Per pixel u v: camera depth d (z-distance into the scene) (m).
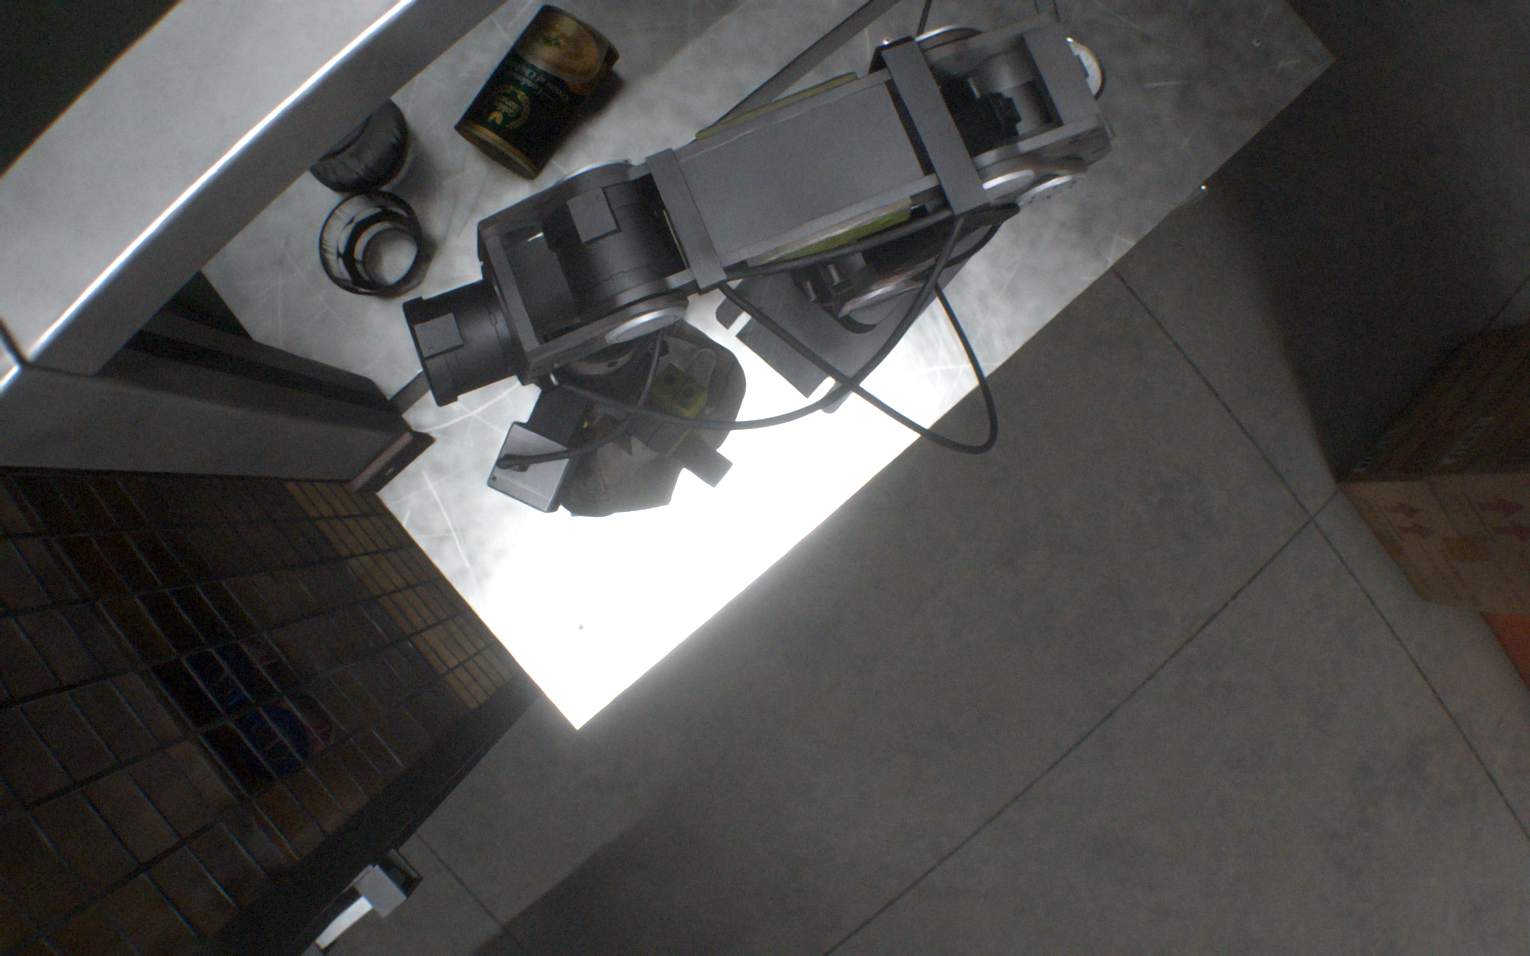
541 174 1.022
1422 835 1.778
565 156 1.023
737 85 1.024
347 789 1.165
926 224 0.570
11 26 0.721
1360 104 1.814
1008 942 1.774
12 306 0.396
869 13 1.047
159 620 1.170
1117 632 1.789
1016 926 1.775
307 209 1.021
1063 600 1.790
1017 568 1.791
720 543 1.013
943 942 1.774
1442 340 1.802
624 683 1.010
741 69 1.025
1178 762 1.783
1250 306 1.803
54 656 0.651
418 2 0.403
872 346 1.008
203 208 0.410
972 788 1.782
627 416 0.717
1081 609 1.790
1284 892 1.776
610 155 1.023
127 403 0.496
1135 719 1.785
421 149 1.023
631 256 0.583
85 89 0.399
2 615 0.554
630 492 1.005
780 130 0.583
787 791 1.782
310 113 0.413
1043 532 1.793
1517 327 1.625
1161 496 1.794
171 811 0.649
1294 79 1.026
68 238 0.397
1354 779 1.781
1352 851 1.778
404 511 1.014
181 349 0.588
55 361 0.412
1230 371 1.800
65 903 0.647
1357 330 1.802
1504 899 1.774
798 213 0.583
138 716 0.615
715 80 1.025
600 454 0.932
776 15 1.026
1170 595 1.790
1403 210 1.808
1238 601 1.790
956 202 0.567
